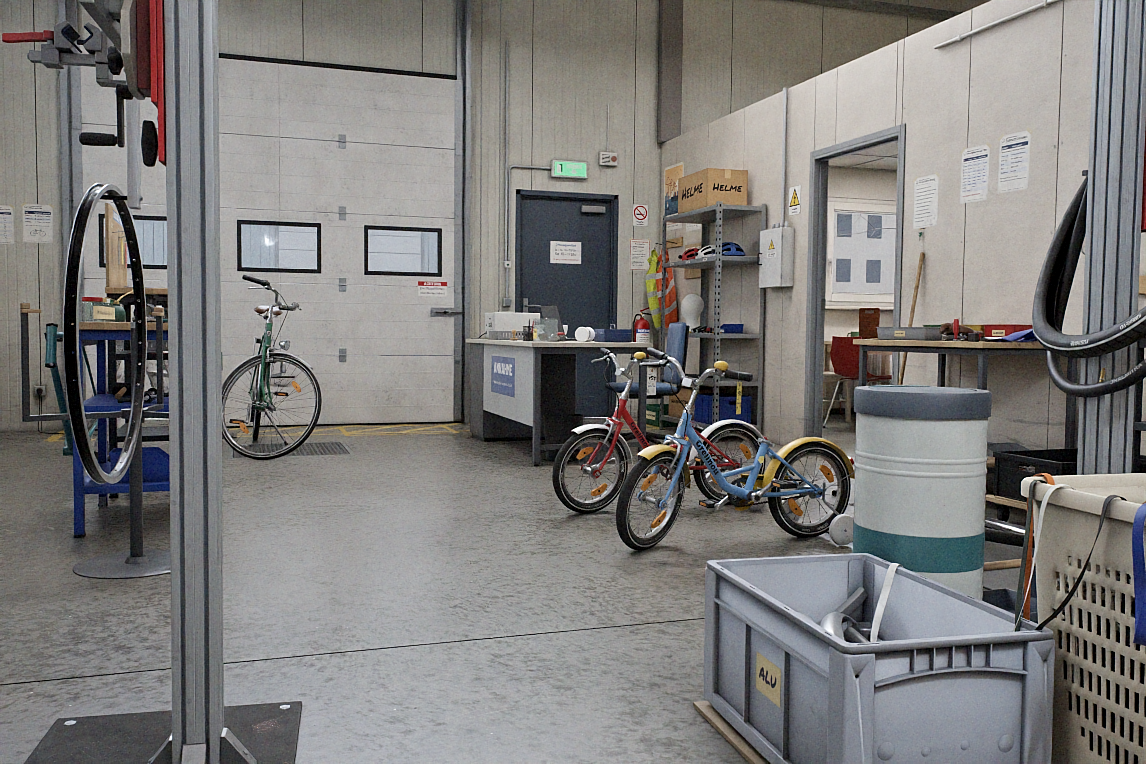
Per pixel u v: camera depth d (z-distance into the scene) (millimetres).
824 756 1663
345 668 2395
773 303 7270
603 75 8970
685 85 9233
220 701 1797
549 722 2078
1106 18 2219
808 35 9622
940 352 4705
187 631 1750
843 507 4015
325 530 4015
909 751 1623
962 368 5378
